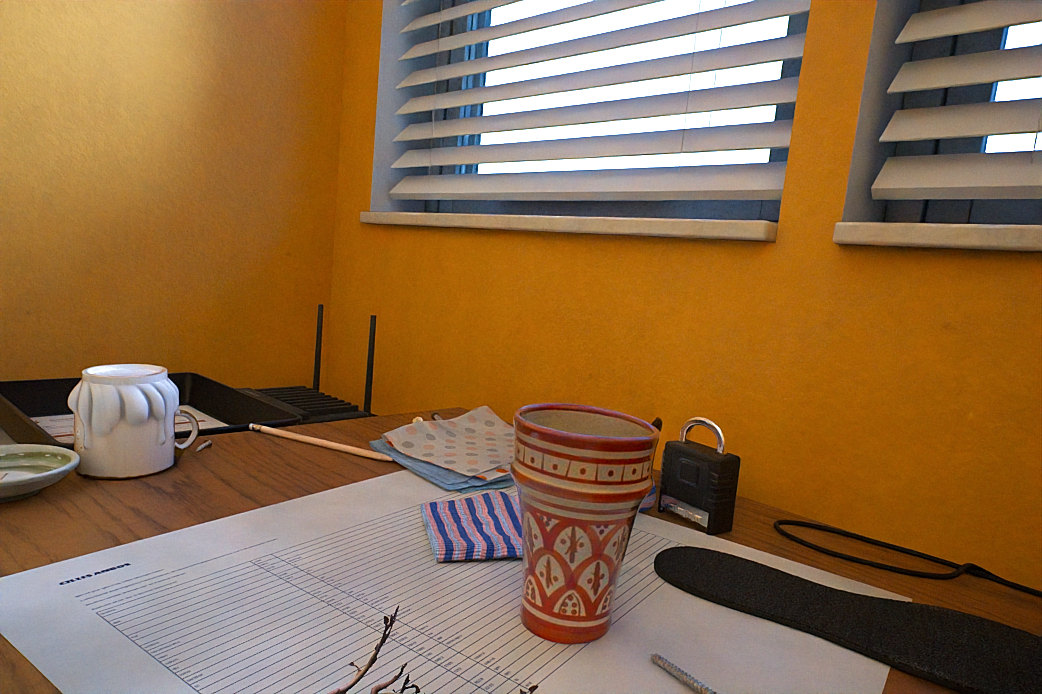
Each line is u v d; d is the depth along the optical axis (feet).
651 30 2.730
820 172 2.152
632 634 1.279
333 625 1.214
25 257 3.047
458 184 3.531
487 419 2.577
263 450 2.193
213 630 1.167
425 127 3.746
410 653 1.150
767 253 2.273
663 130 2.761
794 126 2.205
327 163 4.010
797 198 2.202
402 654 1.145
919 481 1.983
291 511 1.711
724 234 2.300
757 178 2.428
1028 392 1.806
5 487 1.558
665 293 2.544
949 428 1.929
